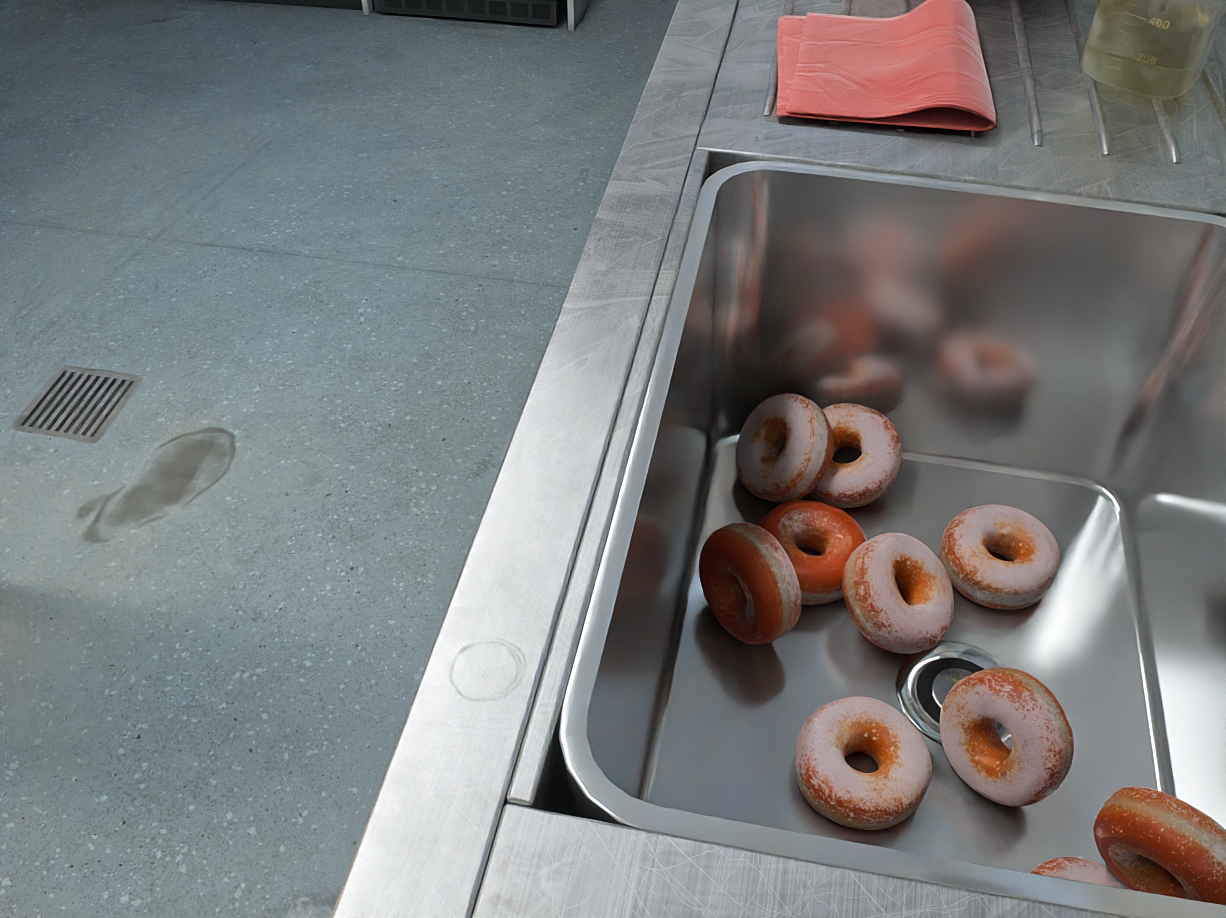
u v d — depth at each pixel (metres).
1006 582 0.788
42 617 1.584
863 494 0.853
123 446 1.833
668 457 0.646
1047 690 0.669
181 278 2.163
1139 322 0.791
